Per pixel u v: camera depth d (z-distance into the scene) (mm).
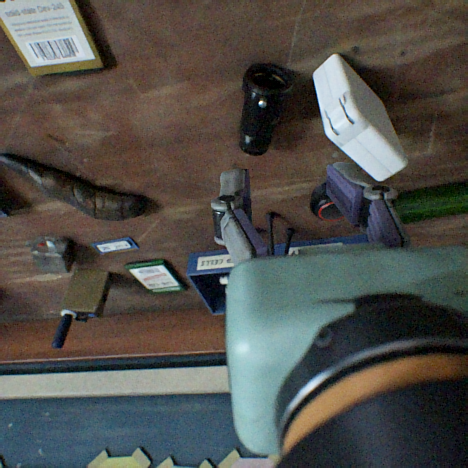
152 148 378
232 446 536
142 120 350
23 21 273
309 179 407
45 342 707
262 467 507
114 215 428
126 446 570
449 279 61
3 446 615
